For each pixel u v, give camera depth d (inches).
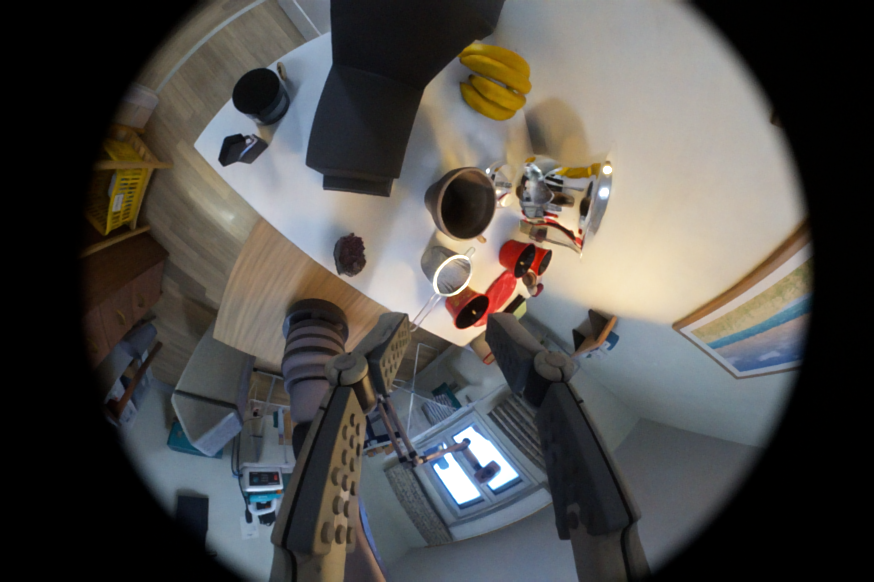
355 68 2.20
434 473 45.64
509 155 12.33
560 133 9.91
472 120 8.95
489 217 9.81
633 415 24.01
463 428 58.50
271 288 10.54
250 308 9.50
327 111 2.72
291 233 6.80
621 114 4.34
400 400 79.78
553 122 9.48
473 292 15.40
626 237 11.19
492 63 4.57
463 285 12.51
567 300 31.01
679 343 7.54
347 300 16.32
